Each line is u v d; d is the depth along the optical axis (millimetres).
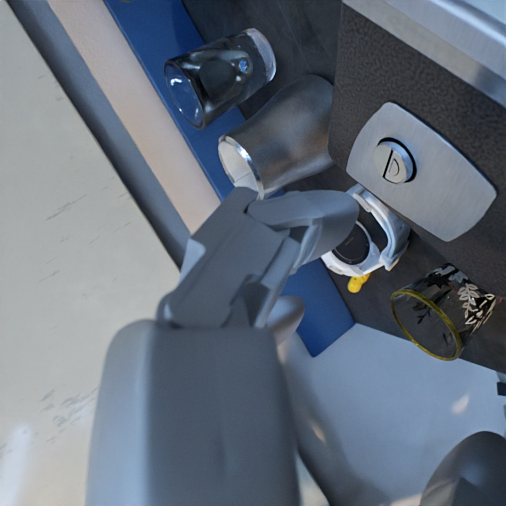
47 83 321
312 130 276
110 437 82
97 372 348
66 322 337
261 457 79
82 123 332
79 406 345
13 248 320
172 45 384
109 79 378
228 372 88
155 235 357
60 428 341
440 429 545
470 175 161
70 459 345
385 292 384
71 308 338
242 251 119
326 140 280
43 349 332
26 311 326
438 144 165
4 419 326
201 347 90
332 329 463
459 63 139
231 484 75
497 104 137
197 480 73
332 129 219
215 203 420
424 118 165
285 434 85
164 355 86
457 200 174
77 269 337
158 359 85
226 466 76
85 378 345
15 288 323
